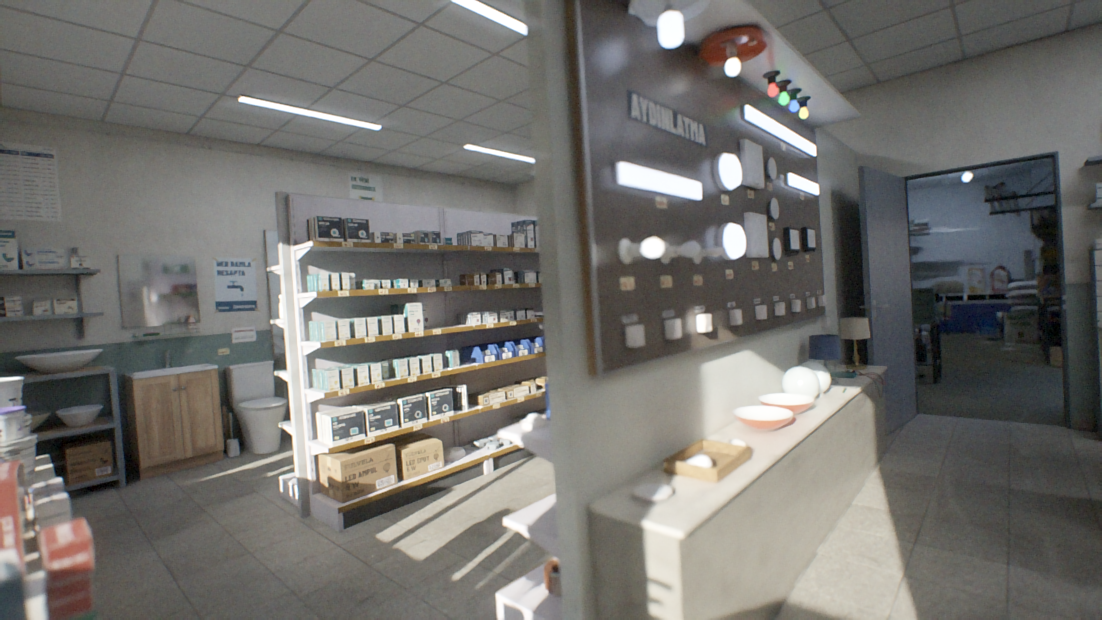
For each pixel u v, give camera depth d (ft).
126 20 9.184
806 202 10.758
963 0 10.351
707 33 6.804
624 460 5.795
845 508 8.942
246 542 9.175
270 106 13.336
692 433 7.005
